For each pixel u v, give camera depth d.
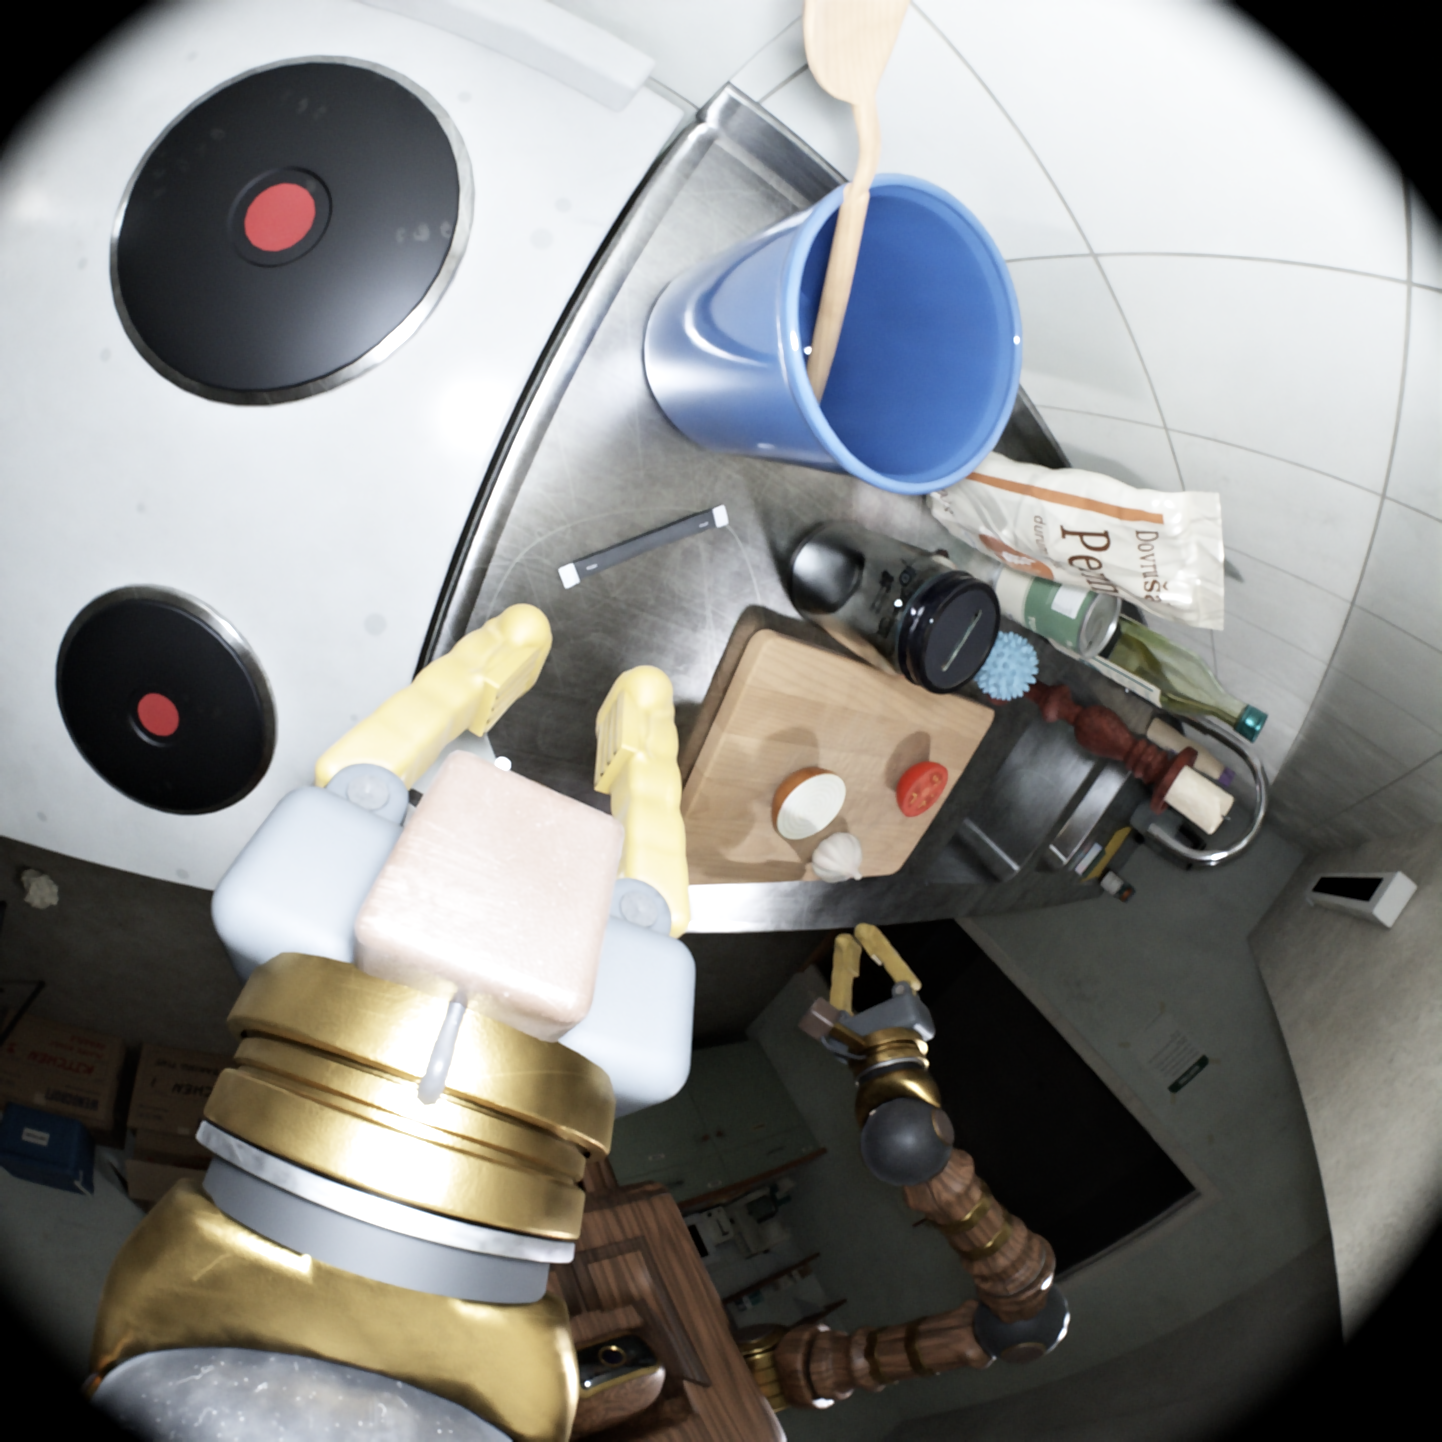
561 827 0.078
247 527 0.213
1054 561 0.292
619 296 0.231
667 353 0.226
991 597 0.268
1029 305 0.224
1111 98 0.073
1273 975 0.586
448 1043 0.055
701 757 0.412
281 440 0.201
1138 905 1.493
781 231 0.140
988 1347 0.242
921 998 4.307
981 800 1.021
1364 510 0.142
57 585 0.167
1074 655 0.496
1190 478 0.263
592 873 0.075
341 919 0.068
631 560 0.316
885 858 0.593
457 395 0.228
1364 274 0.054
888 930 2.999
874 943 0.480
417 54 0.116
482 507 0.265
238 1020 0.053
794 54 0.122
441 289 0.193
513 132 0.161
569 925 0.067
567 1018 0.059
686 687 0.381
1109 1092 2.968
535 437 0.256
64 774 0.208
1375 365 0.079
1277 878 1.092
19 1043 0.845
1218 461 0.224
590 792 0.394
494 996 0.057
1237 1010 1.078
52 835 0.216
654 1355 0.270
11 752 0.181
